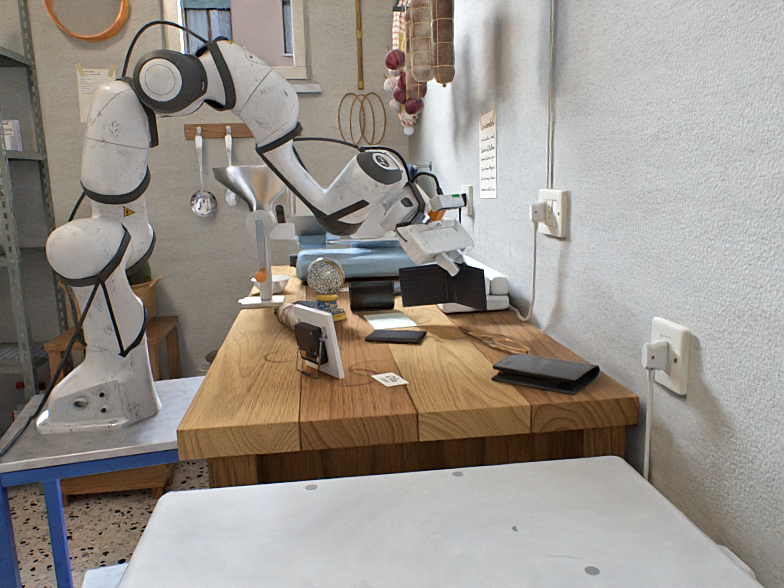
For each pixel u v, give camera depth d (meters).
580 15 0.992
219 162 2.722
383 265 1.784
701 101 0.697
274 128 1.178
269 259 1.501
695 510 0.749
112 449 1.110
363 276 1.788
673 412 0.785
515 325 1.250
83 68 2.593
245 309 1.478
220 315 2.840
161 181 2.708
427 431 0.816
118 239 1.173
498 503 0.641
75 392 1.200
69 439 1.156
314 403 0.852
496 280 1.354
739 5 0.629
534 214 1.157
